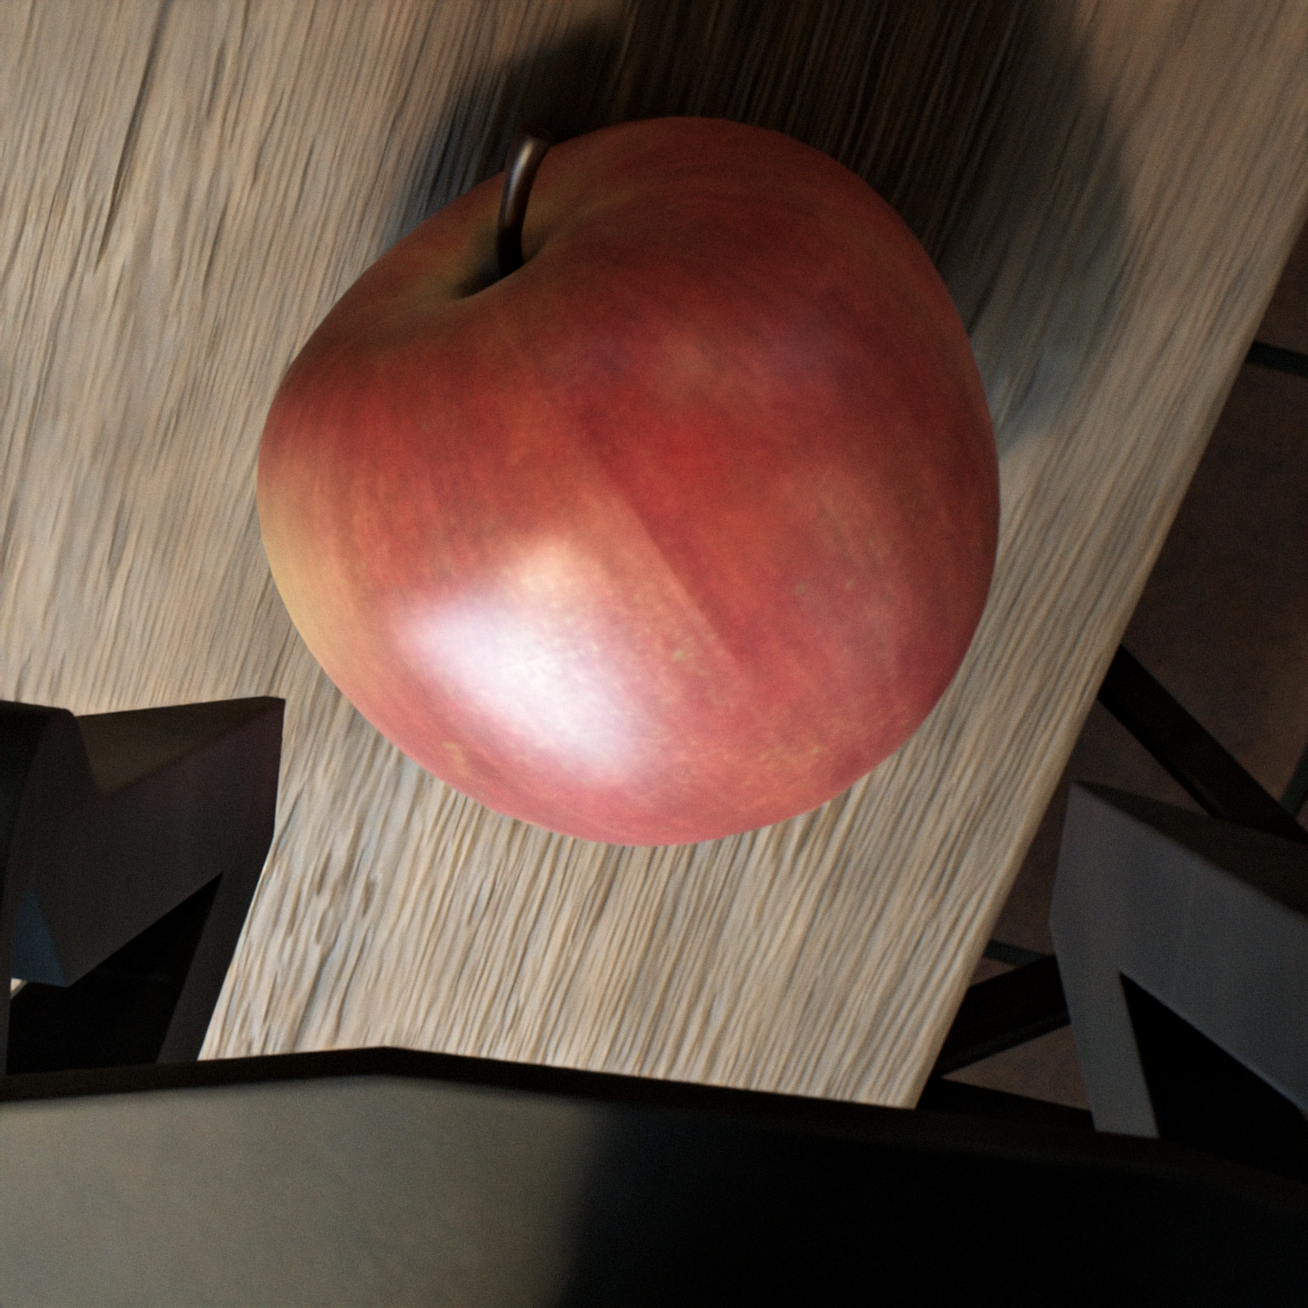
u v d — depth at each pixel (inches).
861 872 15.79
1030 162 14.10
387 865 16.19
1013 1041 31.91
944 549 12.78
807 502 12.38
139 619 15.79
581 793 13.11
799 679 12.65
